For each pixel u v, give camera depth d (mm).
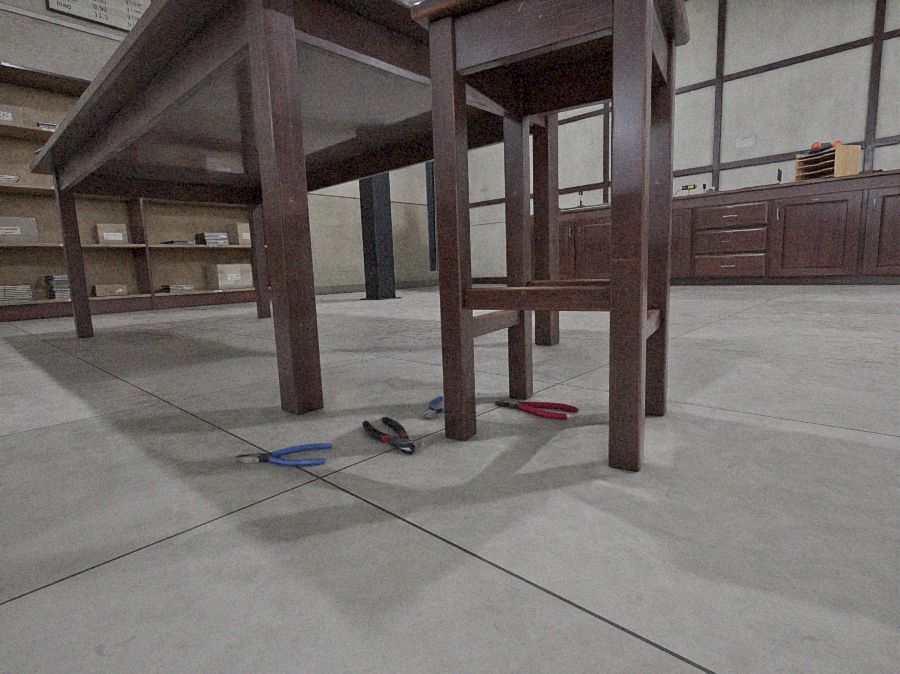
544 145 1454
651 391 802
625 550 433
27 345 2050
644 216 549
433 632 344
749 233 4211
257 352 1626
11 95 3618
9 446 776
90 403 1031
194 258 4640
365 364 1344
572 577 399
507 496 543
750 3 4580
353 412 890
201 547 464
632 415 584
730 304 2645
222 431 810
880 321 1785
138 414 932
